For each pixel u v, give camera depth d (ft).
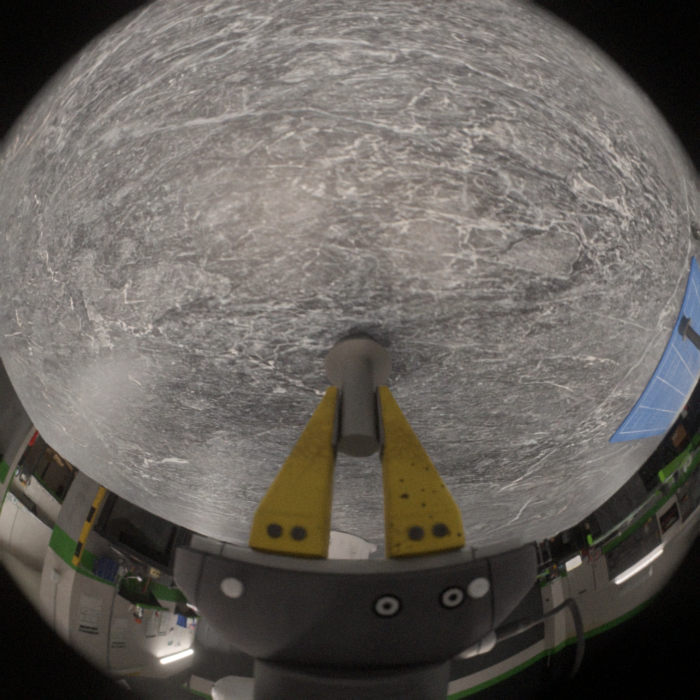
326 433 0.324
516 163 0.290
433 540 0.194
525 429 0.629
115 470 1.031
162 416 0.667
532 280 0.403
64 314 0.481
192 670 3.622
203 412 0.635
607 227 0.304
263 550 0.205
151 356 0.543
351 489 0.802
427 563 0.188
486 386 0.544
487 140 0.278
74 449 1.054
